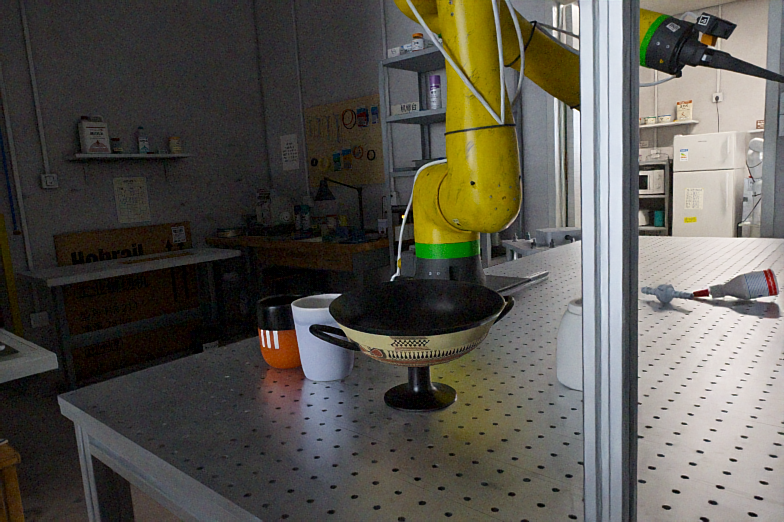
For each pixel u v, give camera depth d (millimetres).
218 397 675
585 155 245
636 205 249
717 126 5988
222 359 827
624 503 259
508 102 913
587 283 254
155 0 3879
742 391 599
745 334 793
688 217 5730
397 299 697
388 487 454
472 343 561
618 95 232
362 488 455
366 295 682
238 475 488
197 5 4115
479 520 403
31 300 3402
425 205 1065
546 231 2440
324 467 492
